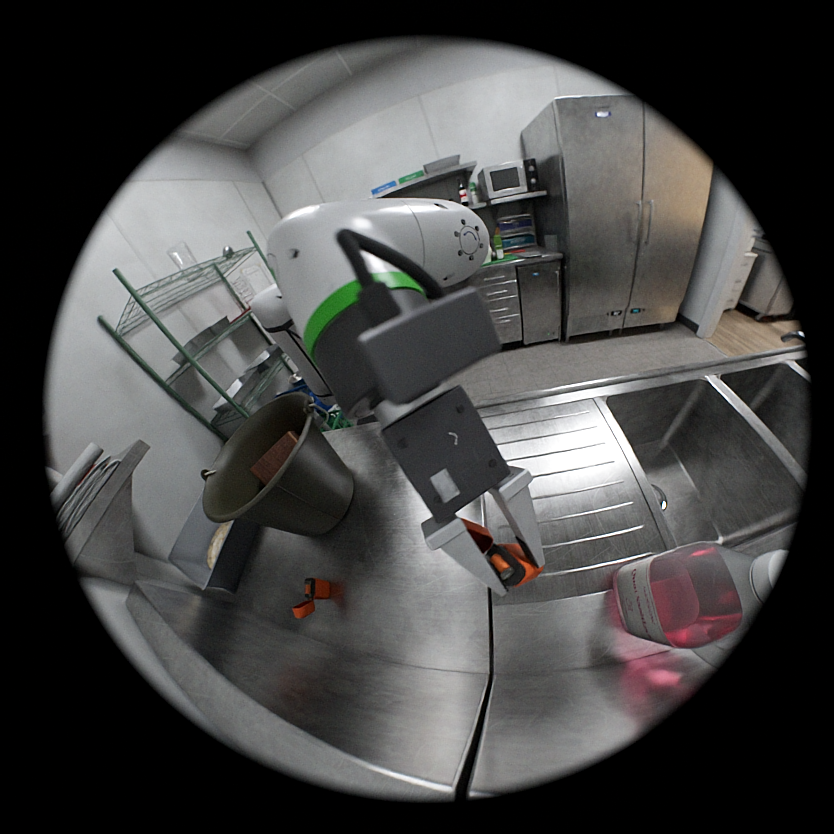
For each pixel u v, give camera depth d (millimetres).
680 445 504
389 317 75
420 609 312
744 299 1317
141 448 316
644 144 657
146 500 660
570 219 1160
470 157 1350
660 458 545
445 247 179
